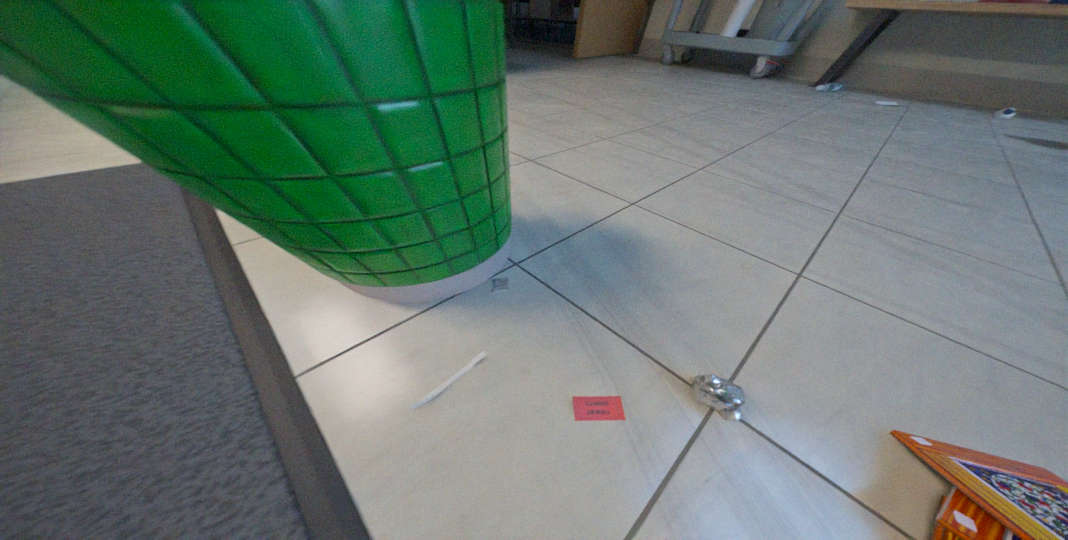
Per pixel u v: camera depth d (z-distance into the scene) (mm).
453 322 295
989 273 407
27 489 176
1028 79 1393
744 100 1242
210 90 93
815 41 1770
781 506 196
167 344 252
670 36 1868
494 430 222
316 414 224
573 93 1161
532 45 2616
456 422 225
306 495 183
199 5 76
